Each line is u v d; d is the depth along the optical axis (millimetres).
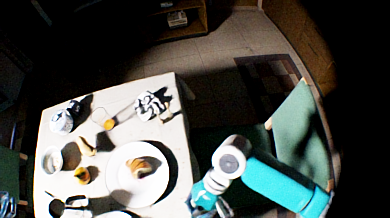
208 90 1569
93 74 2040
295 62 1427
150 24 1739
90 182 694
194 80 1647
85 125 814
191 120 1498
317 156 378
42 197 721
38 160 814
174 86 772
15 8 3331
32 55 2645
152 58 1893
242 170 279
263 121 1320
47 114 926
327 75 1000
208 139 912
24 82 2581
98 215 628
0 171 880
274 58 1518
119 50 1904
